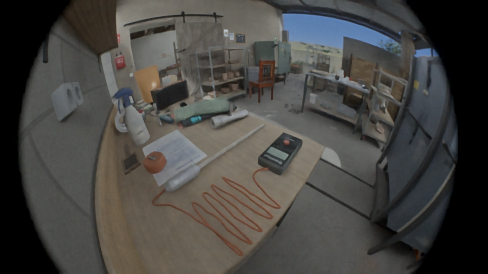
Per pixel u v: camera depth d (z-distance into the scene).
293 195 0.276
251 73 3.272
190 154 0.407
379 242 0.533
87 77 0.290
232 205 0.267
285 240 0.869
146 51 4.515
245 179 0.324
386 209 0.488
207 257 0.182
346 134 1.942
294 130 2.104
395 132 0.753
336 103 3.146
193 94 3.108
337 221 0.893
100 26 0.192
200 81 2.903
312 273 0.590
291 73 7.028
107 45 0.444
